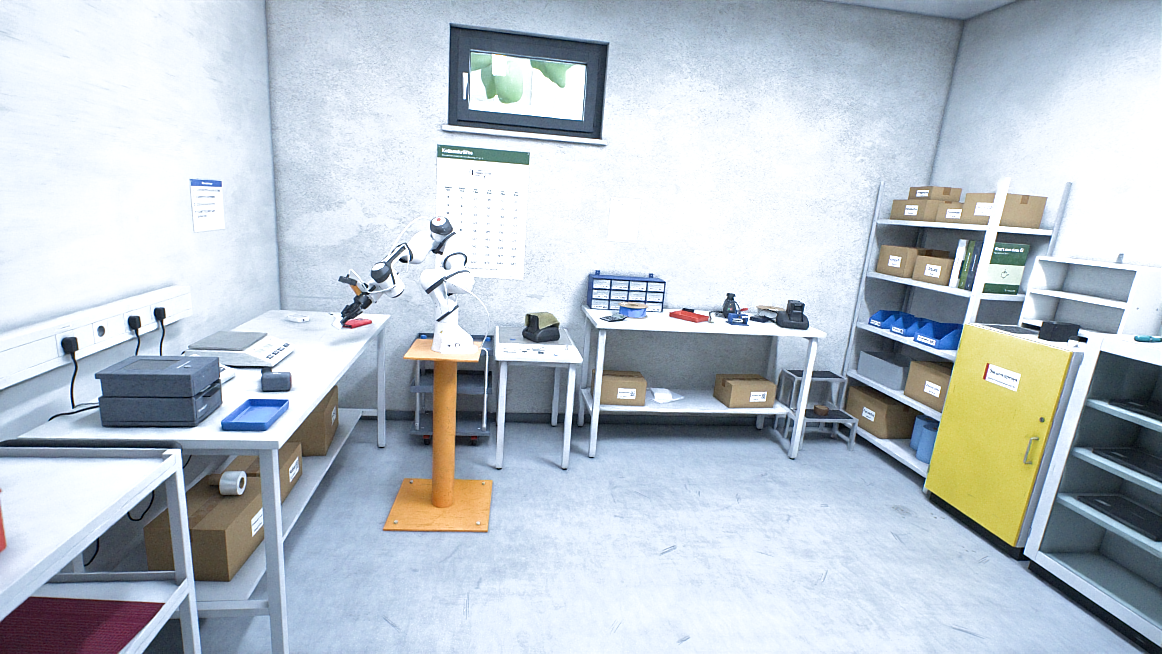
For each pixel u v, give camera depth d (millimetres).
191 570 1494
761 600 2365
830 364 4293
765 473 3539
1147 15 2712
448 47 3402
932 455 3286
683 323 3503
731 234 3933
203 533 1836
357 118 3430
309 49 3305
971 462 3020
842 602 2391
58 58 1733
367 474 3154
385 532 2635
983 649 2182
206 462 2752
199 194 2581
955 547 2872
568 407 3281
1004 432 2834
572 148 3645
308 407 1884
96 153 1913
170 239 2370
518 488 3127
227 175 2849
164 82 2284
